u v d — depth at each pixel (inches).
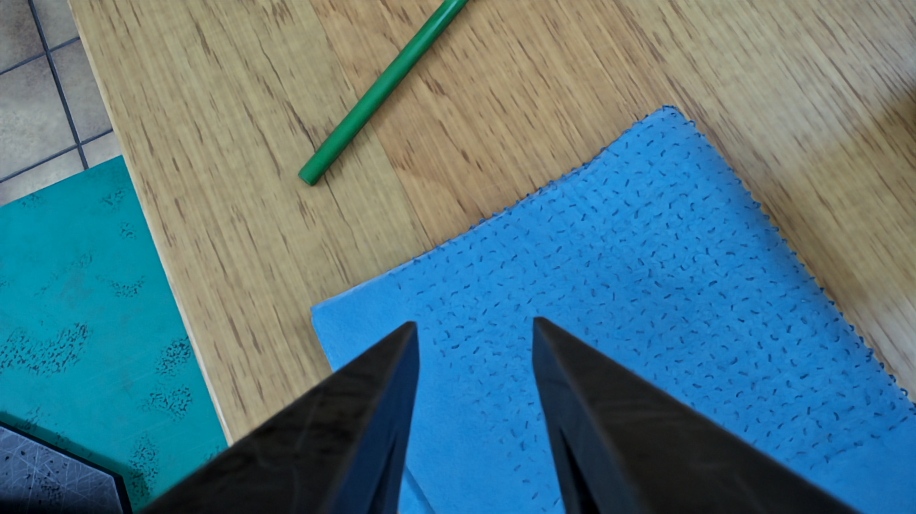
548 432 3.91
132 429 13.35
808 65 10.18
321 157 9.91
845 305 9.15
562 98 10.26
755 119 9.99
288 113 10.46
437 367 8.81
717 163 8.87
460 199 9.90
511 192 9.89
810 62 10.20
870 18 10.35
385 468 3.44
